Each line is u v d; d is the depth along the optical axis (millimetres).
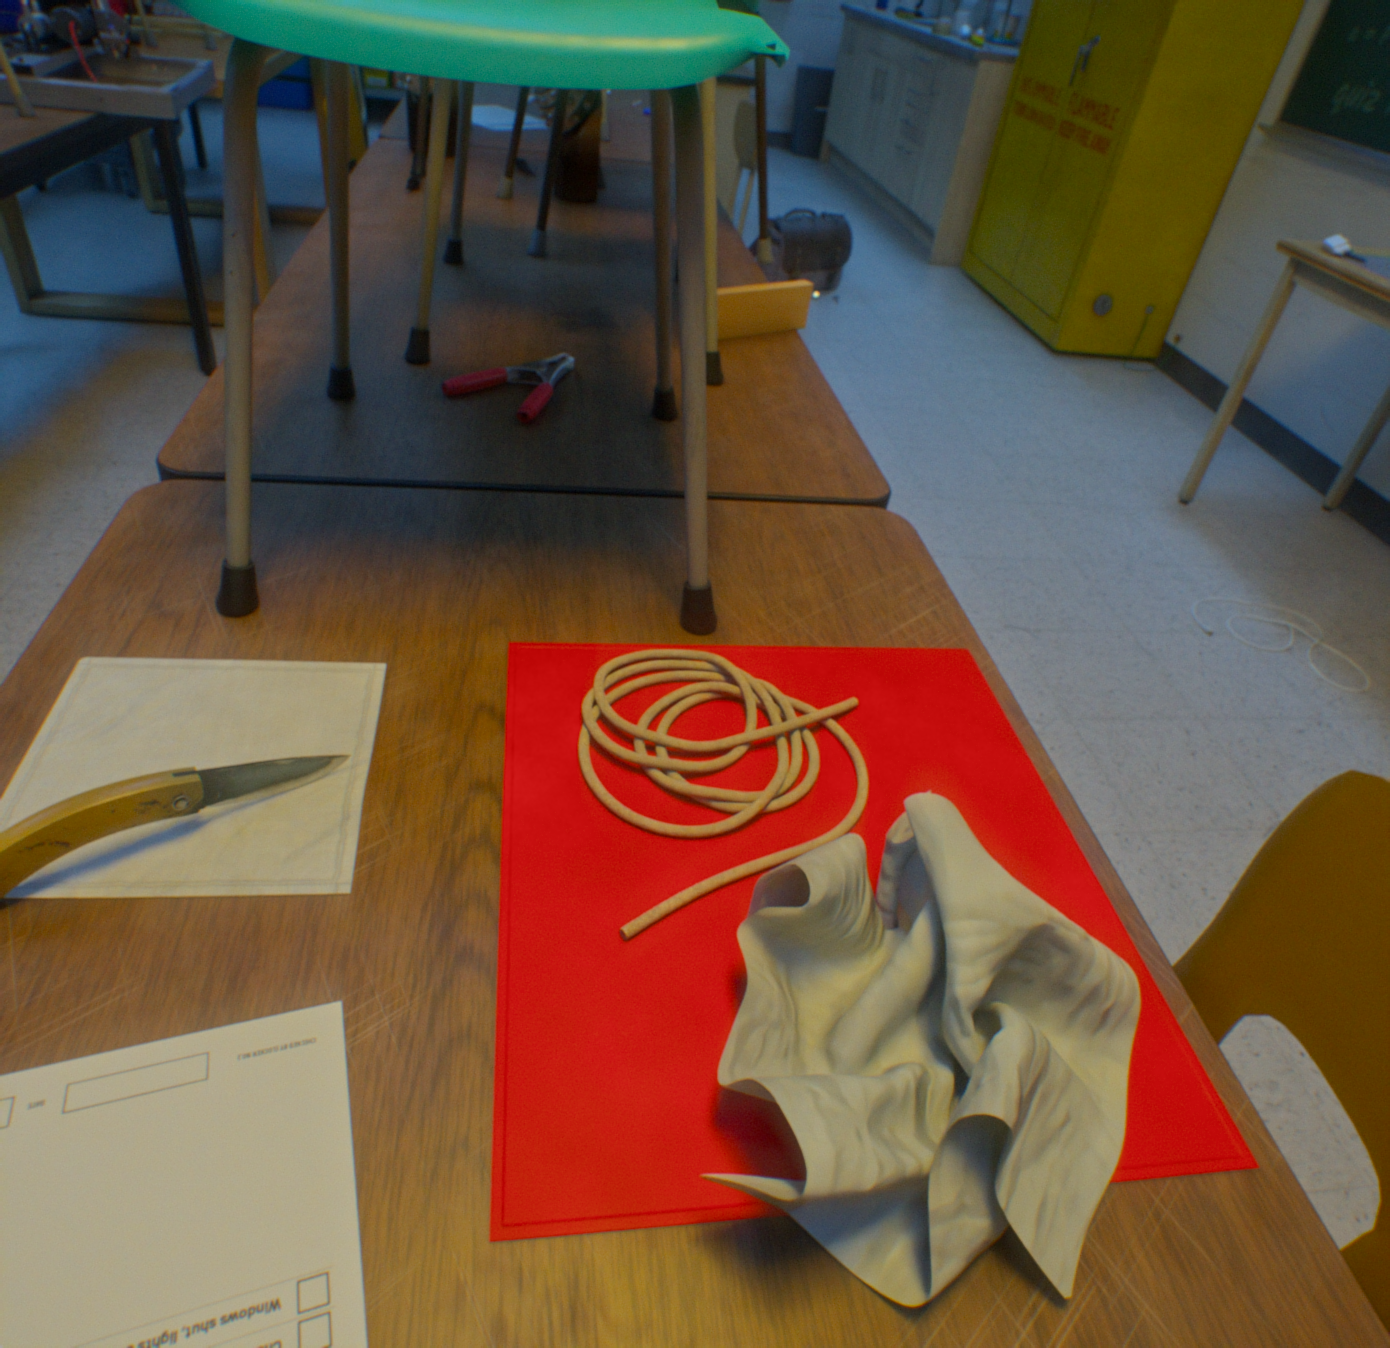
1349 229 2930
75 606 701
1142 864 1644
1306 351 3089
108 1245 384
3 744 587
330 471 902
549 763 631
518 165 1966
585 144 1755
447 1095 450
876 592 848
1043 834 633
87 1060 441
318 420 982
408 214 1624
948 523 2548
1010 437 3066
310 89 5841
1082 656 2127
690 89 604
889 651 777
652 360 1220
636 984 509
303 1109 436
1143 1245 433
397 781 604
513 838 577
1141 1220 442
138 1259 381
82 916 501
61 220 3662
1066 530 2600
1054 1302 410
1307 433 3082
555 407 1074
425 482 910
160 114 1978
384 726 642
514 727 654
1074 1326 404
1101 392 3510
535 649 724
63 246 3436
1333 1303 423
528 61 519
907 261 4656
